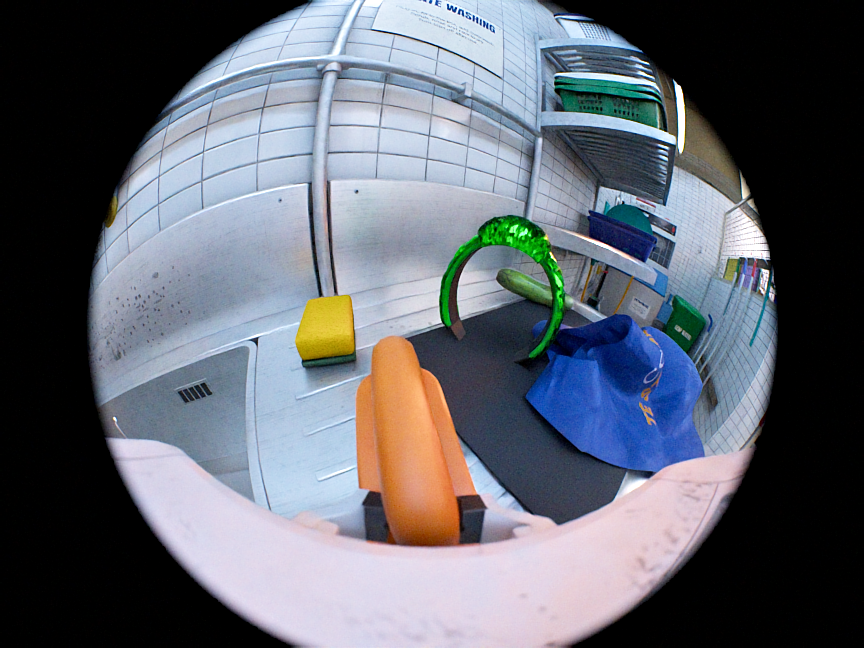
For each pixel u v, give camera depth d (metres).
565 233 0.465
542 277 0.808
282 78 0.094
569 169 0.561
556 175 0.539
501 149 0.385
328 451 0.144
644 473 0.109
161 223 0.095
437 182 0.363
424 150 0.309
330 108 0.166
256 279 0.251
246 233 0.208
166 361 0.151
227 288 0.223
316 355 0.209
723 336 0.414
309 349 0.202
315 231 0.269
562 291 0.178
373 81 0.178
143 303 0.102
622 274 1.344
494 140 0.362
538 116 0.356
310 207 0.266
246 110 0.100
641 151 0.243
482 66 0.213
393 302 0.360
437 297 0.389
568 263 0.918
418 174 0.334
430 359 0.239
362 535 0.050
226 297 0.227
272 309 0.290
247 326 0.260
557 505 0.106
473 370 0.229
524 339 0.286
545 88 0.287
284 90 0.115
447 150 0.330
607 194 0.890
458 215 0.408
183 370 0.163
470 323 0.309
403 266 0.403
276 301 0.289
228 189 0.164
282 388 0.187
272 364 0.212
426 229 0.387
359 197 0.285
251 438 0.129
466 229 0.439
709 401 0.395
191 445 0.188
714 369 0.426
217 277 0.204
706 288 0.825
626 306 1.381
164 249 0.112
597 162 0.524
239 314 0.254
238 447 0.273
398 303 0.358
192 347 0.194
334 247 0.307
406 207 0.340
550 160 0.486
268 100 0.112
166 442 0.134
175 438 0.155
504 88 0.273
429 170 0.339
